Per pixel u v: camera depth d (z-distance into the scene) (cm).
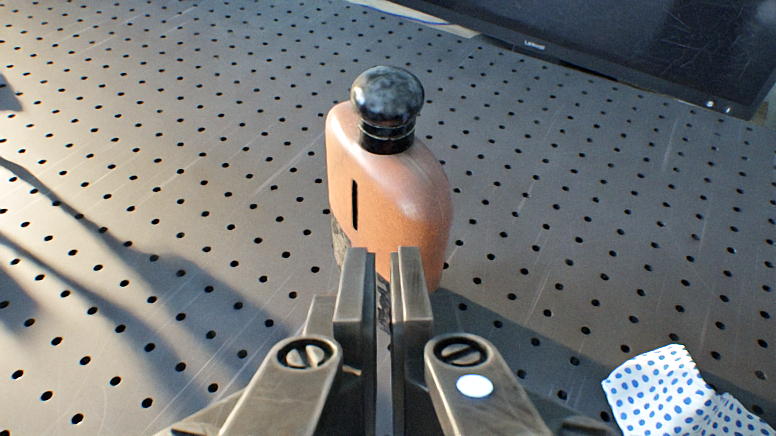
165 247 36.9
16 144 43.9
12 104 47.7
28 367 30.4
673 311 34.9
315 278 35.6
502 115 49.6
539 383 31.0
